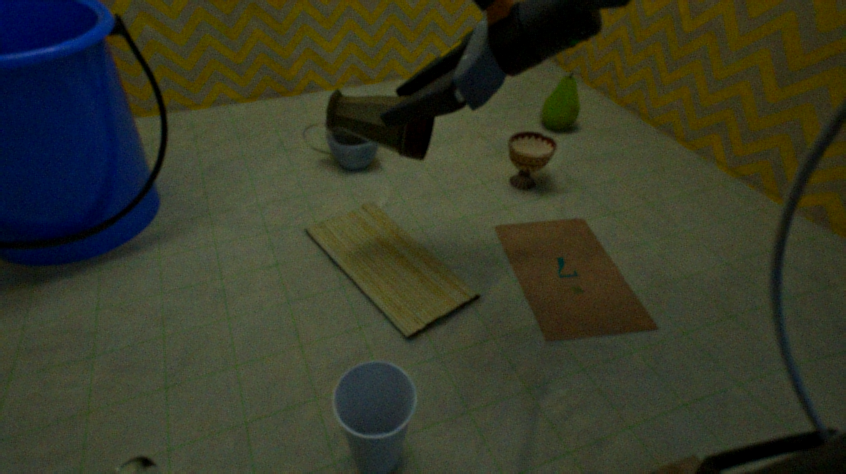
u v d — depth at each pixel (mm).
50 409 509
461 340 574
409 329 571
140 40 873
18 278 640
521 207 765
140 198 648
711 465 306
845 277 663
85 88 564
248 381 532
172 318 594
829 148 709
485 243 701
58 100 543
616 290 636
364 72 1063
